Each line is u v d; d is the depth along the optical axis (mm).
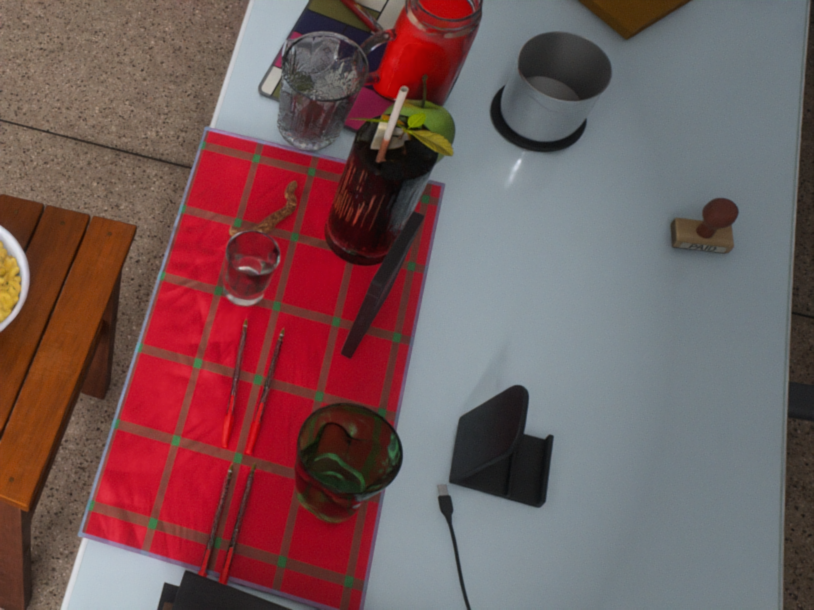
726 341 1287
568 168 1386
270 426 1226
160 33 2461
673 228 1331
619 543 1185
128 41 2450
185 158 2319
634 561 1177
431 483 1209
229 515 1182
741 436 1238
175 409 1233
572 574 1169
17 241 1693
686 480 1216
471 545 1180
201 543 1169
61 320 1637
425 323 1292
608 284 1317
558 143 1390
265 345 1269
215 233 1332
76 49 2439
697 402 1255
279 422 1228
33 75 2407
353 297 1297
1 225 1705
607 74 1348
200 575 1072
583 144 1402
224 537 1172
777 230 1351
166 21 2475
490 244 1339
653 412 1249
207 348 1266
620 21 1460
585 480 1213
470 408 1247
